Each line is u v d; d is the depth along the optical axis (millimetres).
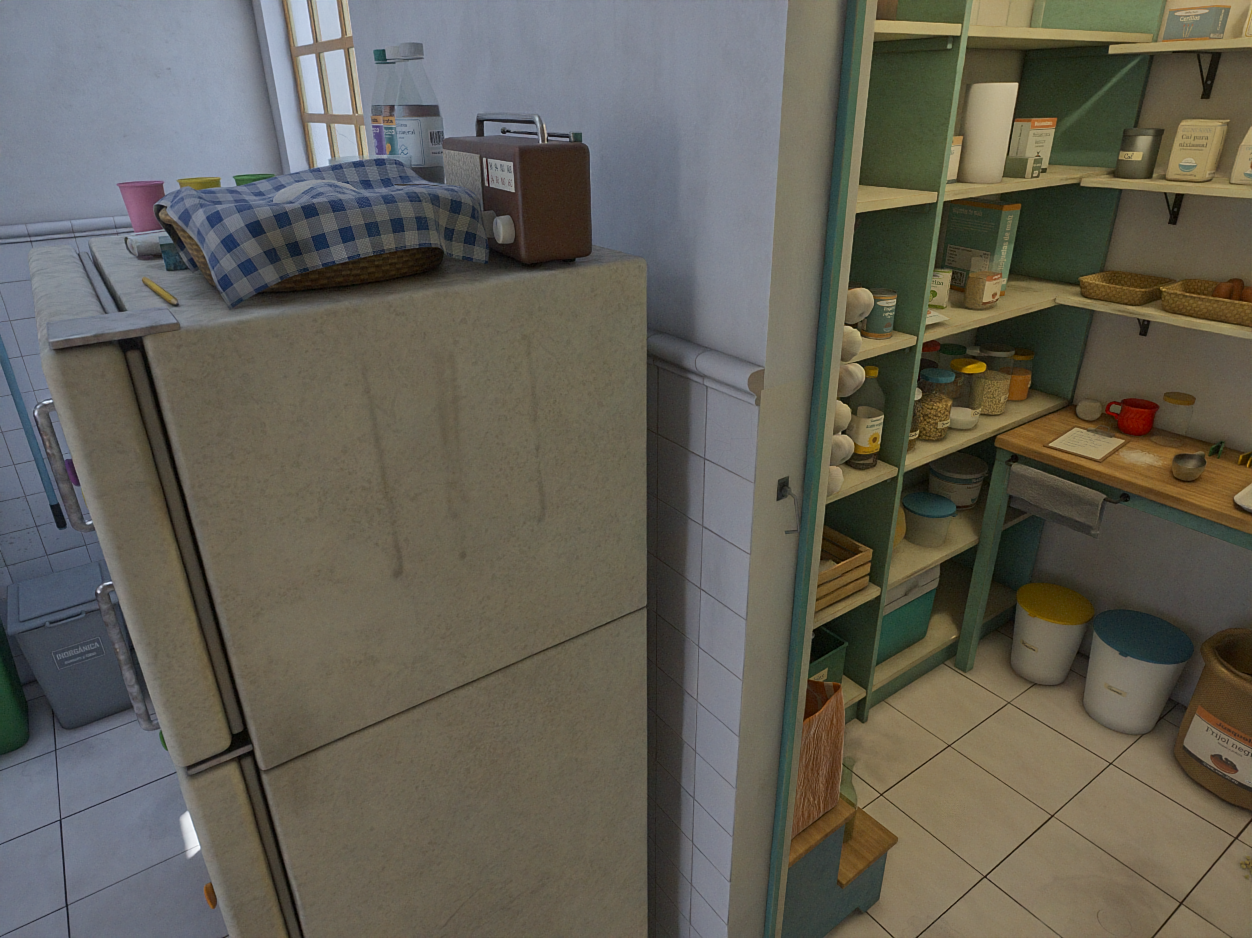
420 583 915
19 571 2594
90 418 670
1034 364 2629
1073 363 2524
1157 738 2407
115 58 2308
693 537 1204
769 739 1294
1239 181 1949
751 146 922
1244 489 1971
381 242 788
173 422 709
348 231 771
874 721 2491
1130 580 2573
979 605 2574
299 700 875
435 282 837
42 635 2353
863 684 2435
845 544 2289
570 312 910
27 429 2403
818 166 934
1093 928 1868
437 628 950
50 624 2327
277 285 793
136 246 969
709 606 1214
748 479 1064
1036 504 2252
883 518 2206
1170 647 2327
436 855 1074
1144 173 2099
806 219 951
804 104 890
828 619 2169
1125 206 2315
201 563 799
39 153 2281
